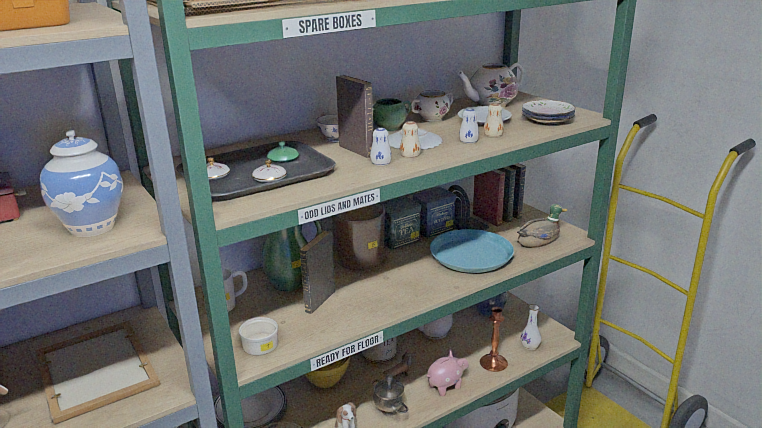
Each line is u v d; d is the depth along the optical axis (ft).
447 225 6.590
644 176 7.987
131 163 5.077
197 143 3.769
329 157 5.111
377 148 4.859
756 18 6.416
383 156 4.868
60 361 4.769
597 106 7.983
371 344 5.138
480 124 5.798
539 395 8.662
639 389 8.234
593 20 7.410
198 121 3.727
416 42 6.167
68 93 4.655
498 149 5.189
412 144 4.995
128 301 5.465
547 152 5.515
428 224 6.447
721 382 7.786
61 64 3.242
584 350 6.961
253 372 4.642
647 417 8.237
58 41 3.206
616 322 8.969
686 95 7.250
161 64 4.942
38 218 4.175
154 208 4.277
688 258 7.747
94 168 3.748
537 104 5.988
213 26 3.593
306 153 5.123
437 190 6.632
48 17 3.358
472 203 7.276
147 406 4.341
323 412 6.027
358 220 5.703
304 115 5.775
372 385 6.098
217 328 4.288
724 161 6.444
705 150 7.221
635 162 8.049
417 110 5.904
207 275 4.108
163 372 4.666
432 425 5.952
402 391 5.885
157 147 3.648
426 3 4.316
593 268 6.507
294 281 5.563
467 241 6.384
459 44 6.461
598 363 8.737
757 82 6.561
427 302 5.430
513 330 7.144
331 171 4.826
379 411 6.022
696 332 7.909
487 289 5.708
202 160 3.823
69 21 3.458
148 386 4.484
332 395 6.240
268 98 5.527
